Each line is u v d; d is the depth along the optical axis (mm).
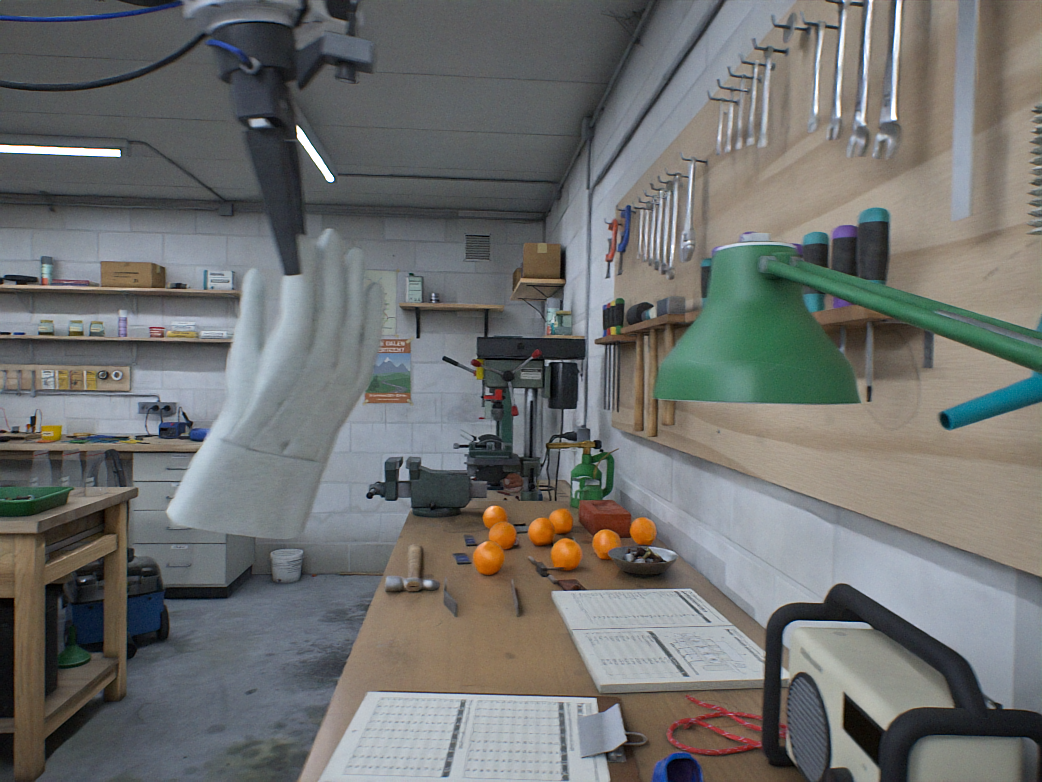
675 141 1677
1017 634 677
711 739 843
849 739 628
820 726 681
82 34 2378
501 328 4824
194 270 4659
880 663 672
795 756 737
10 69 2666
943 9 732
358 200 4594
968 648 742
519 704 916
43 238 4579
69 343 4605
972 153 646
